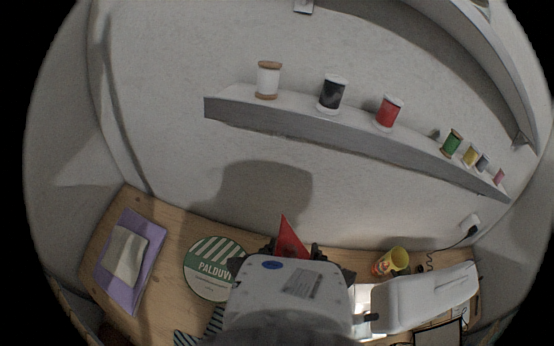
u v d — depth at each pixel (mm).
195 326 261
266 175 352
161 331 202
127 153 389
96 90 232
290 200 395
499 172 185
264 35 183
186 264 338
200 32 178
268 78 169
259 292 96
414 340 229
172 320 247
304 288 105
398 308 179
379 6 130
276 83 179
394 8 125
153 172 422
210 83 235
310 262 158
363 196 355
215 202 455
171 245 420
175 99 257
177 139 321
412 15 122
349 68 199
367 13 142
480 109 166
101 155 361
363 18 148
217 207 472
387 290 221
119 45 163
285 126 168
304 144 291
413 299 182
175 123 294
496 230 376
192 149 334
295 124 165
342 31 167
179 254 408
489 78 119
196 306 309
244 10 158
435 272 222
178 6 141
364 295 344
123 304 186
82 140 248
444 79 166
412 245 511
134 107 273
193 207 506
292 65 208
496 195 174
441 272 219
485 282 293
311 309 70
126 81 227
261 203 420
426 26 125
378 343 269
